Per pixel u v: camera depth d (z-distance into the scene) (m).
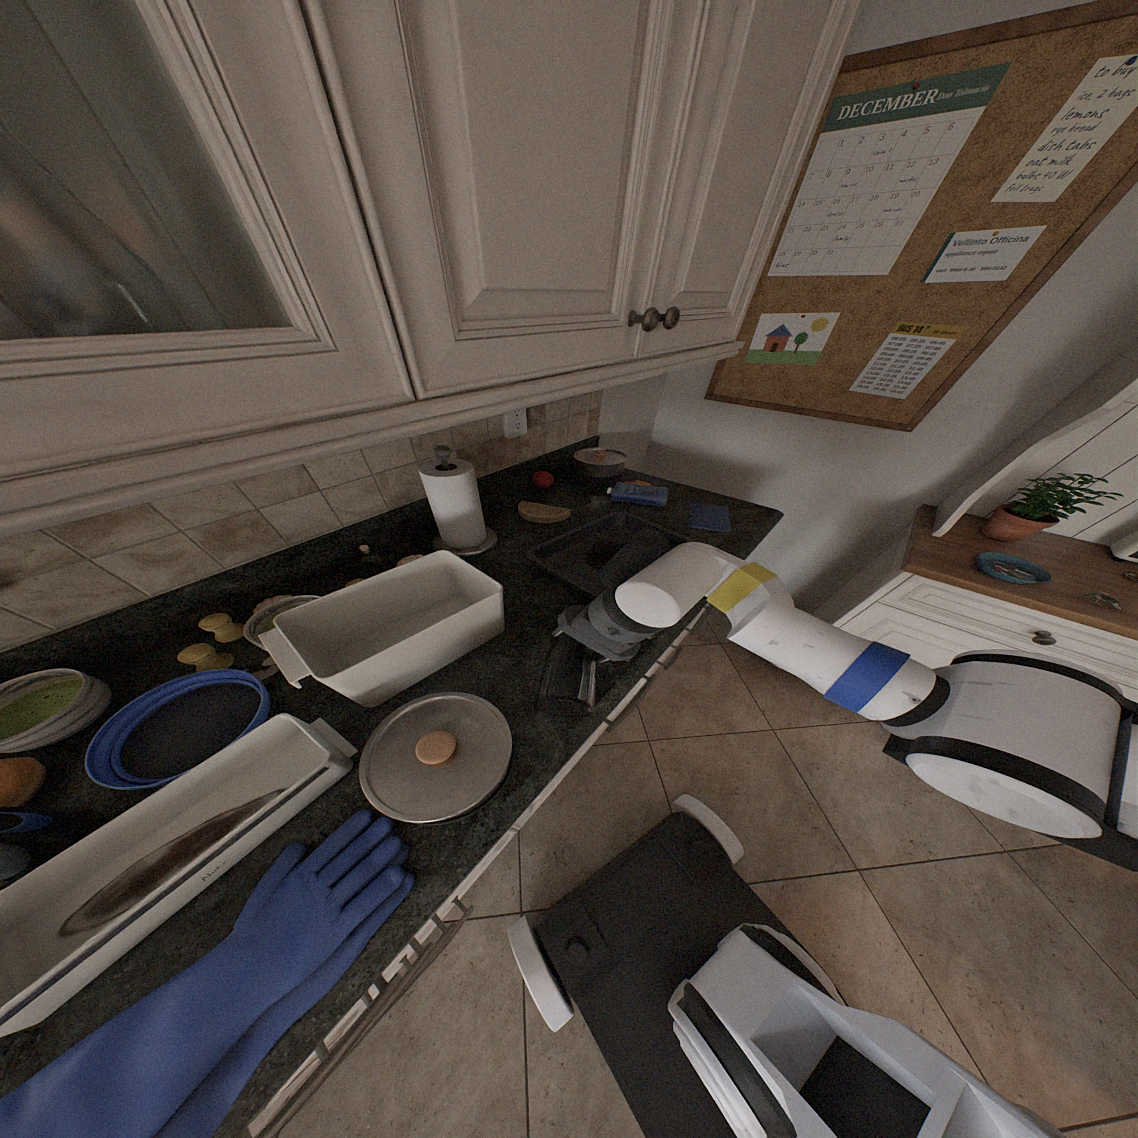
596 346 0.494
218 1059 0.275
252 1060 0.279
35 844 0.352
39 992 0.273
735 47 0.386
